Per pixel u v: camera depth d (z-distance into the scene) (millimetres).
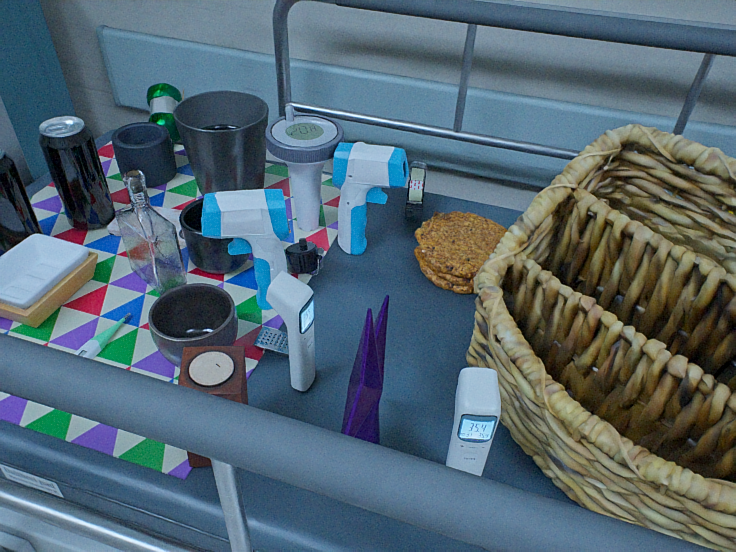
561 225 647
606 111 964
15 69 1119
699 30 785
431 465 287
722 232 585
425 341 728
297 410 644
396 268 832
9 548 636
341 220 826
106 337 701
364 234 853
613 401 583
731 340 544
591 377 594
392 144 1118
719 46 782
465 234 839
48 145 777
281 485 577
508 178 1086
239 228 666
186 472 582
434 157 1107
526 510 269
